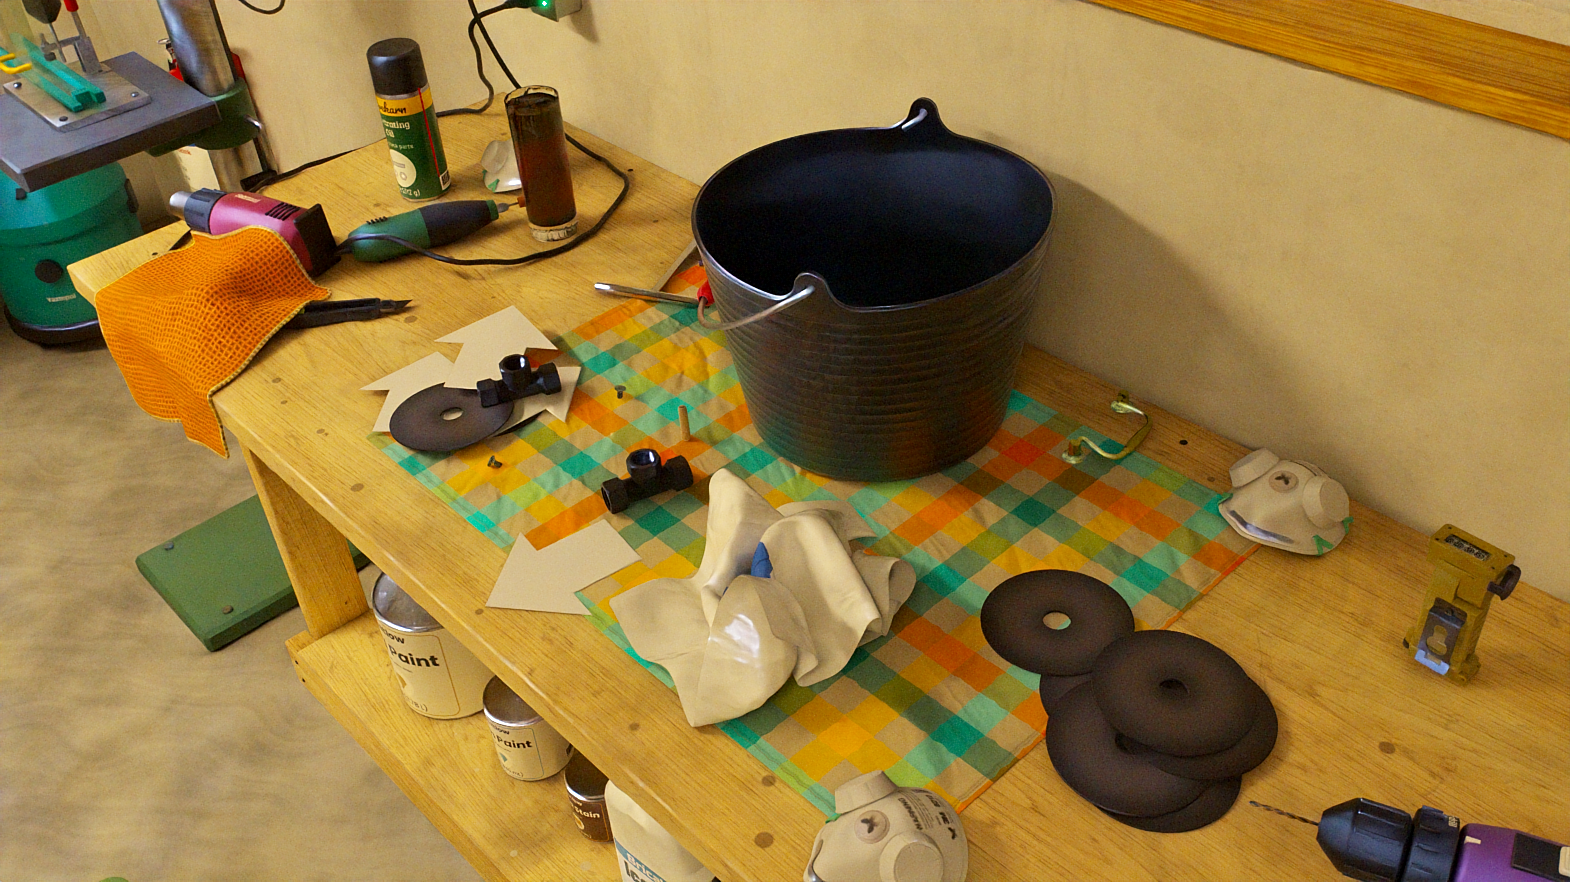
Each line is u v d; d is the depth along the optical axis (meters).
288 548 2.069
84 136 2.000
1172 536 1.254
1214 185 1.255
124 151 2.011
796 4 1.551
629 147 1.936
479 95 2.183
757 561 1.143
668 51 1.766
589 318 1.590
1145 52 1.244
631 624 1.174
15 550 2.728
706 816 1.049
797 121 1.643
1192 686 1.102
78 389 3.147
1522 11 1.083
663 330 1.561
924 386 1.235
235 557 2.606
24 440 3.008
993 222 1.400
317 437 1.445
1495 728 1.070
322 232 1.679
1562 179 1.028
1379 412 1.237
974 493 1.316
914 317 1.171
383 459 1.410
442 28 2.171
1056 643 1.155
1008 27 1.345
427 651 1.945
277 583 2.544
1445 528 1.071
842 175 1.440
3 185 3.023
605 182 1.843
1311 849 0.997
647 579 1.251
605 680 1.161
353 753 2.283
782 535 1.162
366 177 1.894
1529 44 1.073
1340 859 0.766
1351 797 1.029
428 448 1.394
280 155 2.942
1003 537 1.266
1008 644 1.158
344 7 2.391
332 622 2.185
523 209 1.798
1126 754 1.059
